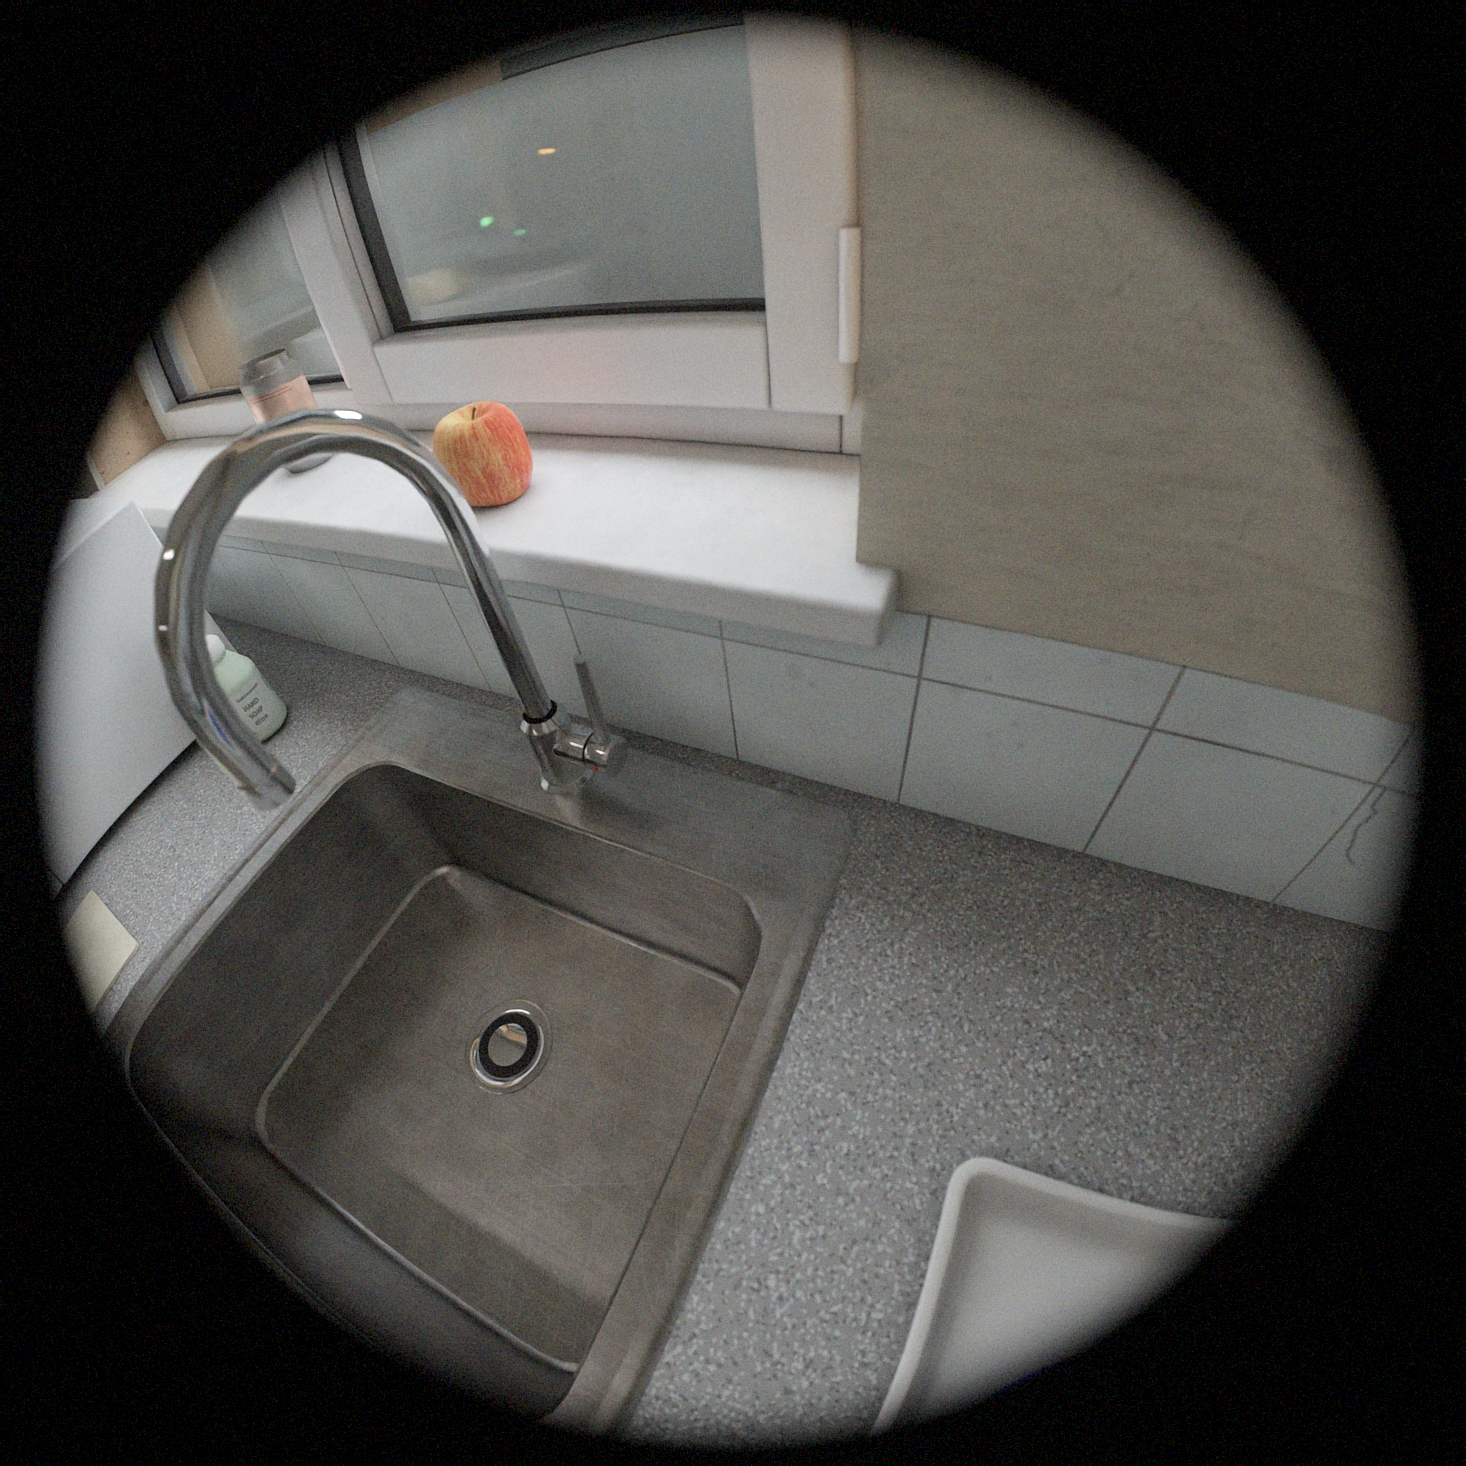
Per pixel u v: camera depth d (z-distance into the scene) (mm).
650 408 516
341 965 624
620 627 504
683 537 414
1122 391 252
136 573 548
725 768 560
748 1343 286
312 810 573
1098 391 257
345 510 518
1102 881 446
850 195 336
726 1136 358
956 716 424
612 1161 497
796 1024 403
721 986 595
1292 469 238
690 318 446
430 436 623
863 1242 315
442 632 624
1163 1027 370
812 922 447
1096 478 283
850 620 350
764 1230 324
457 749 608
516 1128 521
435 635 634
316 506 536
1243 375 224
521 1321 416
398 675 706
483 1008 600
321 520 512
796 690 471
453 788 582
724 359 439
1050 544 316
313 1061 571
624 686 559
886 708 446
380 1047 578
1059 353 253
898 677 421
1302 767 332
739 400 457
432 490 354
